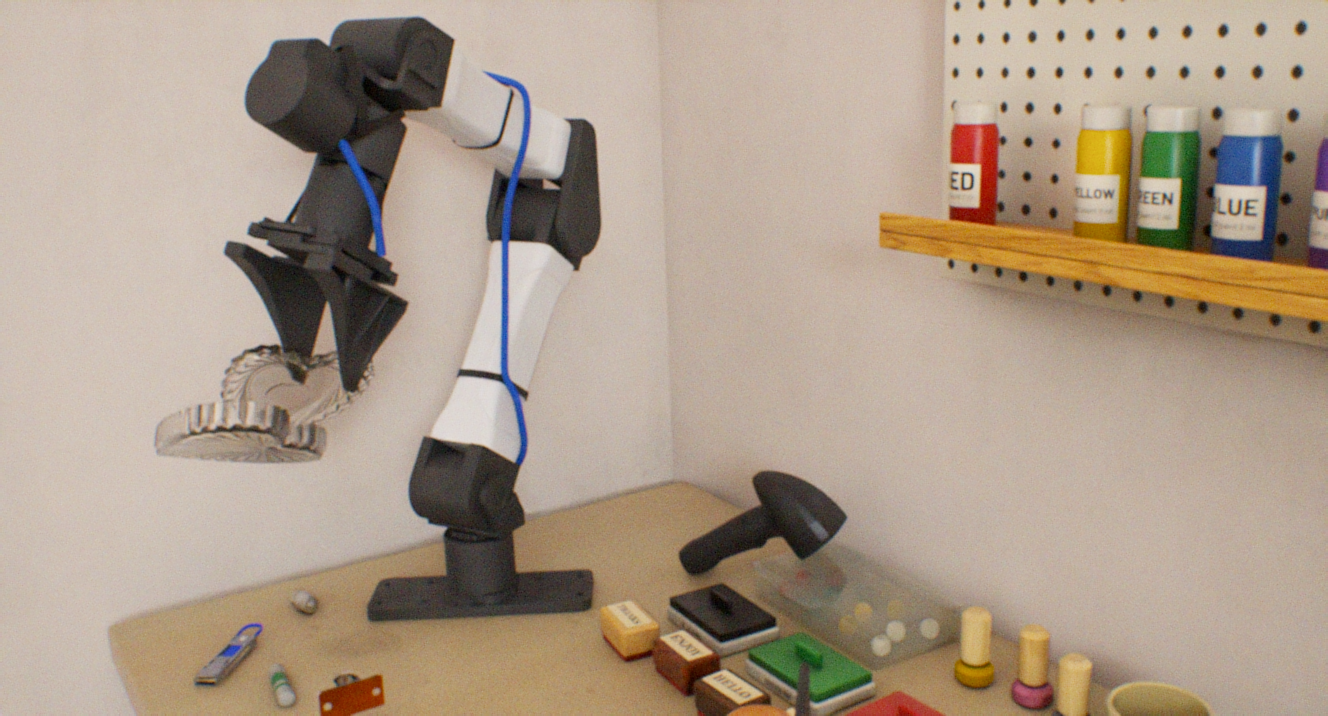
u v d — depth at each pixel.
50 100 1.038
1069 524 0.966
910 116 1.043
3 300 1.046
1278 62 0.727
